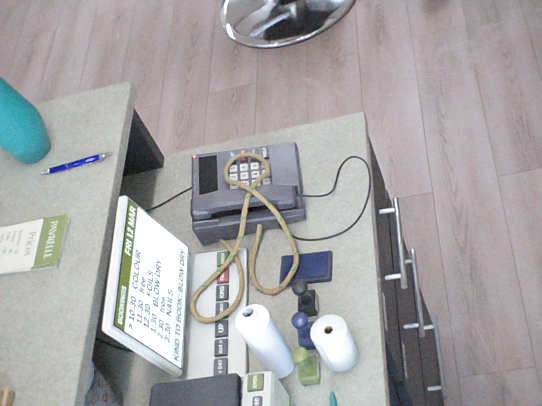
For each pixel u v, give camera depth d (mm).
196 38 3538
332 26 3304
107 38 3748
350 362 1319
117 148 1524
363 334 1361
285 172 1598
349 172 1584
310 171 1617
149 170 1763
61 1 4067
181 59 3482
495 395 2179
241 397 1223
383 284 1485
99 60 3663
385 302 1467
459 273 2436
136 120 1663
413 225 2593
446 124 2803
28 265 1397
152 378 1438
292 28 3322
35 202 1504
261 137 1718
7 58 3907
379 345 1339
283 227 1503
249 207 1524
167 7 3748
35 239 1431
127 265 1343
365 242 1472
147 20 3735
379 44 3152
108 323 1257
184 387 1256
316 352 1368
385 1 3296
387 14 3244
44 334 1306
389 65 3065
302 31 3297
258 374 1232
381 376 1305
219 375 1253
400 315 1624
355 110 2979
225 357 1393
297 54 3267
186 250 1506
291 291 1458
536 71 2821
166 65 3489
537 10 2998
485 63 2919
